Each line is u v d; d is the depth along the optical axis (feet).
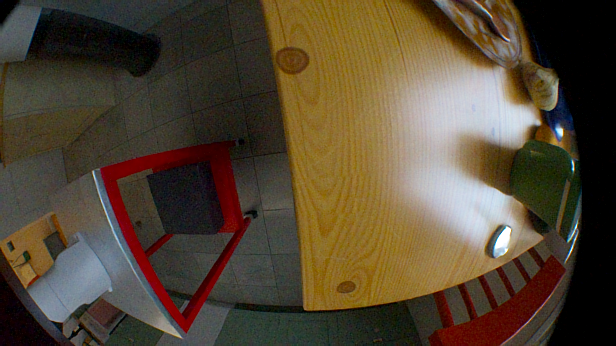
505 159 0.229
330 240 0.463
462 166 0.302
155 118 2.964
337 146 0.375
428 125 0.300
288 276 3.662
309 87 0.341
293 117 0.373
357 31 0.262
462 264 0.390
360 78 0.307
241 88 2.510
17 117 0.782
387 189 0.382
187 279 4.489
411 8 0.183
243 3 1.886
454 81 0.230
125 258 0.795
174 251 4.157
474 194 0.311
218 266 1.827
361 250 0.455
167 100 2.788
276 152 2.786
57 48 0.701
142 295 0.923
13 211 2.078
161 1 1.591
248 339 3.147
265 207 3.172
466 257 0.378
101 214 0.715
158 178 2.171
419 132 0.314
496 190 0.274
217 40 2.238
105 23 1.150
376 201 0.399
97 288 0.891
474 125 0.250
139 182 3.615
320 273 0.510
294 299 3.913
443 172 0.326
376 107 0.323
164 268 4.577
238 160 2.959
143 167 0.975
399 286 0.475
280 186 2.977
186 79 2.585
